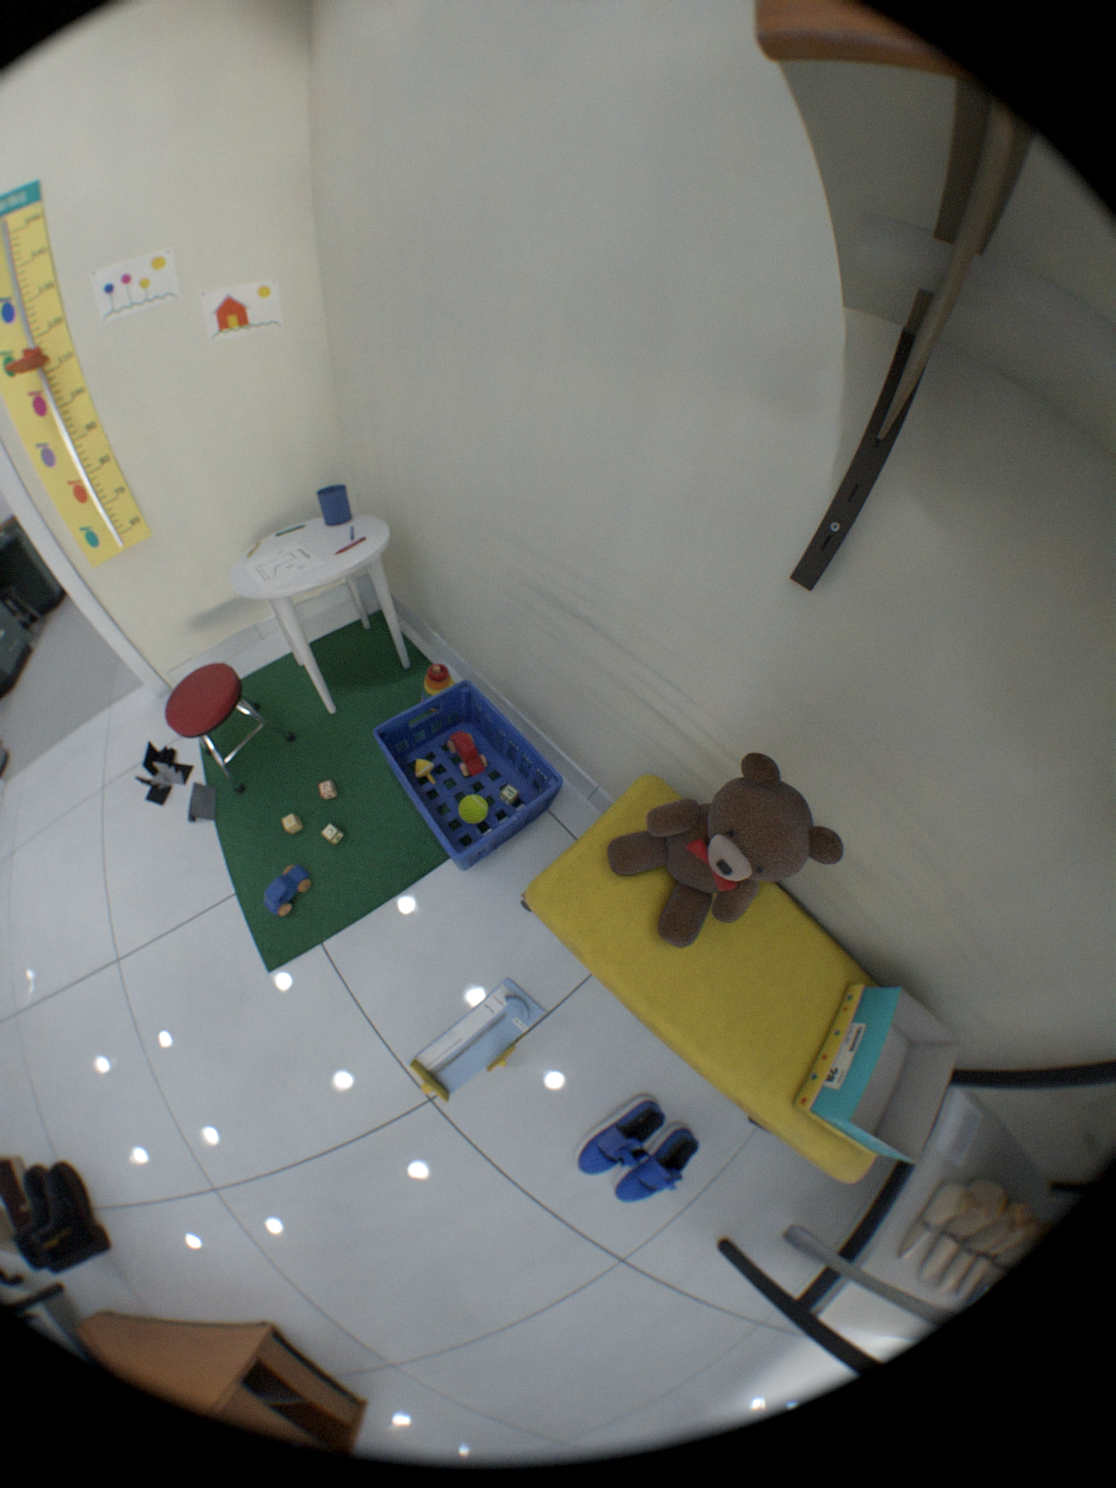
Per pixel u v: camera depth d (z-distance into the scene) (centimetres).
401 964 51.8
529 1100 33.9
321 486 93.3
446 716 82.3
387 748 72.4
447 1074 37.0
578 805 75.5
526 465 42.5
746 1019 23.6
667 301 16.4
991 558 7.5
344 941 53.8
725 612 31.3
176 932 47.9
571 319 23.8
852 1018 17.1
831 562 19.6
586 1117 30.5
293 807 72.1
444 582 81.8
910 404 7.6
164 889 53.7
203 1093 25.2
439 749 83.3
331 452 87.5
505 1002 46.8
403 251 28.5
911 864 18.5
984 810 10.7
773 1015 22.9
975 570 8.9
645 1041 40.0
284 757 81.1
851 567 18.2
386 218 24.2
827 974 24.3
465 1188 20.5
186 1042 31.9
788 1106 13.3
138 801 67.5
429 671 86.3
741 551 26.5
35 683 96.7
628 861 35.7
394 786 77.5
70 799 62.6
